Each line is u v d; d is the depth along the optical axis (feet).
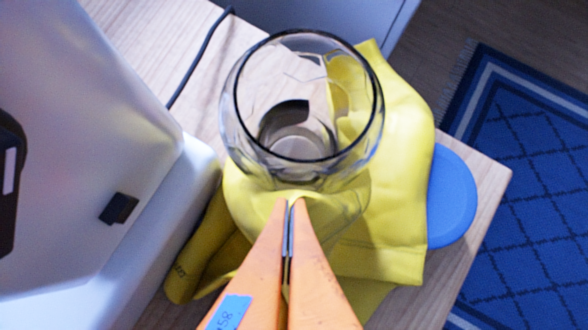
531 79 3.764
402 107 0.913
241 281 0.355
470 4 3.945
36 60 0.300
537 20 3.938
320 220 0.528
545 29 3.919
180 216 0.733
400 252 0.807
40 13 0.284
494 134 3.617
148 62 1.044
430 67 3.764
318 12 2.021
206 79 1.040
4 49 0.271
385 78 1.047
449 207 0.845
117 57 0.415
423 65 3.765
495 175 1.016
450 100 3.681
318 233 0.544
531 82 3.757
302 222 0.441
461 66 3.781
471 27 3.885
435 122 3.624
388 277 0.808
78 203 0.466
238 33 1.075
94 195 0.491
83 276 0.592
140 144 0.531
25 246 0.415
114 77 0.407
